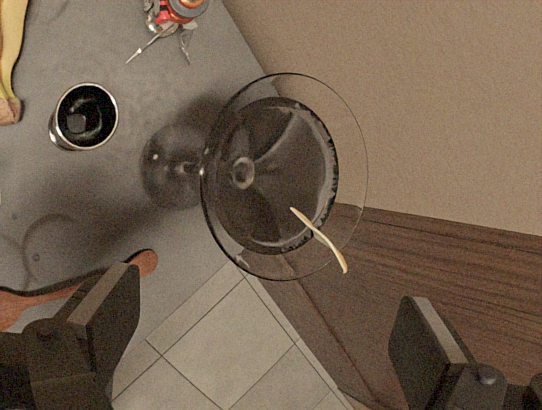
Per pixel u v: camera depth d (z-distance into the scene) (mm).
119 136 336
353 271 624
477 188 306
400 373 105
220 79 382
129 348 359
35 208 301
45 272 310
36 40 281
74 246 323
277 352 1135
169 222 371
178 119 364
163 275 373
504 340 422
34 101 289
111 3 312
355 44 306
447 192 338
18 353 69
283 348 1146
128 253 352
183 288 385
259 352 1099
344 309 766
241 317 1052
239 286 1038
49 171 305
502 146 259
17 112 260
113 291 96
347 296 710
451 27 229
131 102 337
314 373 1233
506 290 353
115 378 871
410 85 293
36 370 60
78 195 321
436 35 243
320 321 908
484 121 259
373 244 502
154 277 368
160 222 366
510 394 72
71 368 64
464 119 273
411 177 364
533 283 315
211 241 397
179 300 384
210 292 993
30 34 277
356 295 678
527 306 339
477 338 469
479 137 272
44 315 311
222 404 1050
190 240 384
